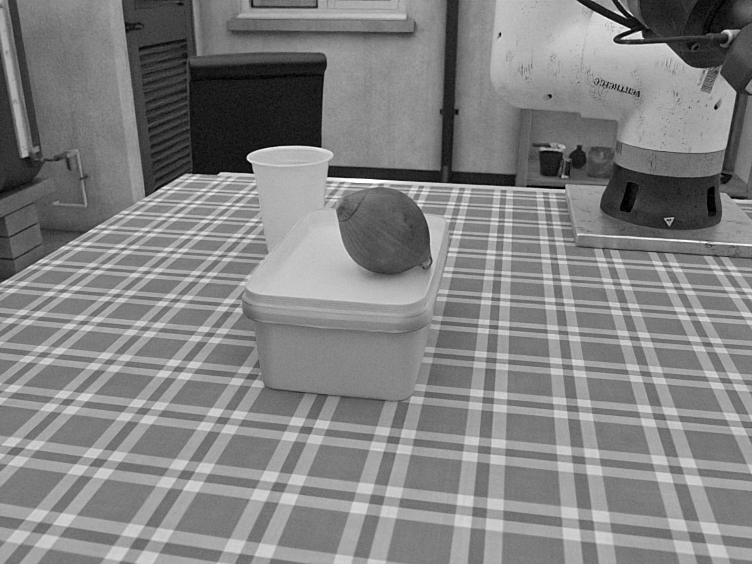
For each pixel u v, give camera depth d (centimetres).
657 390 56.4
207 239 89.1
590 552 40.2
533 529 42.0
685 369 59.4
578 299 72.6
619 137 90.7
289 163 230.1
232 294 73.5
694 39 44.4
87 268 80.1
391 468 47.3
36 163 303.9
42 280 76.8
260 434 50.8
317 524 42.4
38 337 64.5
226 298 72.6
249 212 99.5
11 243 303.3
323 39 409.0
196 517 42.9
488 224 94.8
